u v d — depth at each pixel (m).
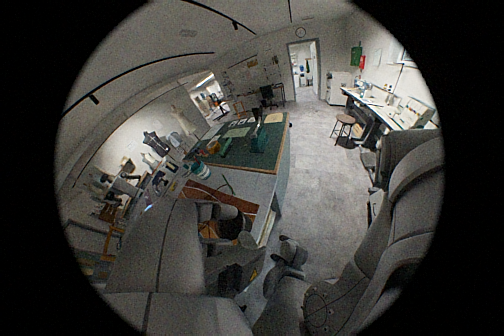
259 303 0.471
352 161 1.013
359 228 0.567
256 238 0.250
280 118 0.660
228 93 2.745
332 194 0.926
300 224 0.895
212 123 4.576
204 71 2.562
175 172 0.720
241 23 0.714
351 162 1.014
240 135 0.693
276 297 0.099
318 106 2.255
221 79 3.055
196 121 3.010
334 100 1.870
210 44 1.145
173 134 2.124
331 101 1.944
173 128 2.332
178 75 1.836
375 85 0.569
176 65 1.282
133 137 1.374
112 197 0.646
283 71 2.186
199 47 1.078
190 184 0.524
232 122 0.946
